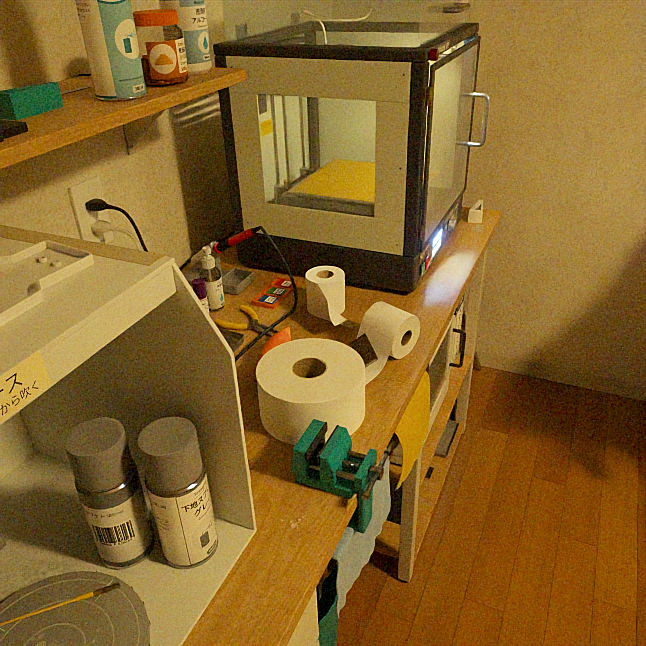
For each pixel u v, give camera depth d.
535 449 1.796
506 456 1.776
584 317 1.916
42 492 0.745
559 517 1.582
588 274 1.843
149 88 0.867
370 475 0.720
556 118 1.668
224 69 0.986
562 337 1.980
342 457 0.733
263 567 0.650
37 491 0.746
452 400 1.533
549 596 1.393
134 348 0.613
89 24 0.748
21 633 0.571
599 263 1.813
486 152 1.790
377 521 0.883
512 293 1.976
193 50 0.925
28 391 0.413
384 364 0.940
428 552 1.504
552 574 1.441
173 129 1.220
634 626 1.326
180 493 0.588
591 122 1.637
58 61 0.938
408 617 1.360
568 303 1.915
